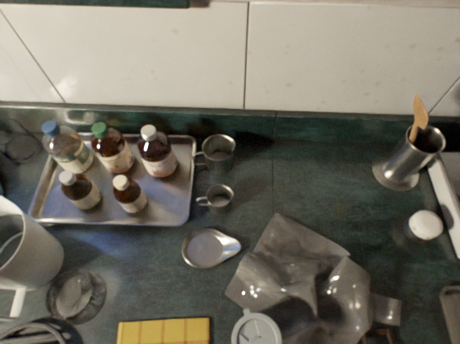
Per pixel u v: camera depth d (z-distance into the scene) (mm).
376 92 703
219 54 628
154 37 600
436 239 723
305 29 570
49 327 616
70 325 634
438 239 723
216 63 649
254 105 759
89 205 734
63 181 655
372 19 547
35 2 517
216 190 750
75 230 733
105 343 618
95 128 682
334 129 798
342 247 713
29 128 855
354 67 642
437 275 683
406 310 648
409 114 767
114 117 795
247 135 838
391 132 799
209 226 738
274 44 601
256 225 739
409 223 704
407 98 715
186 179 798
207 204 751
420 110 570
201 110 771
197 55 633
